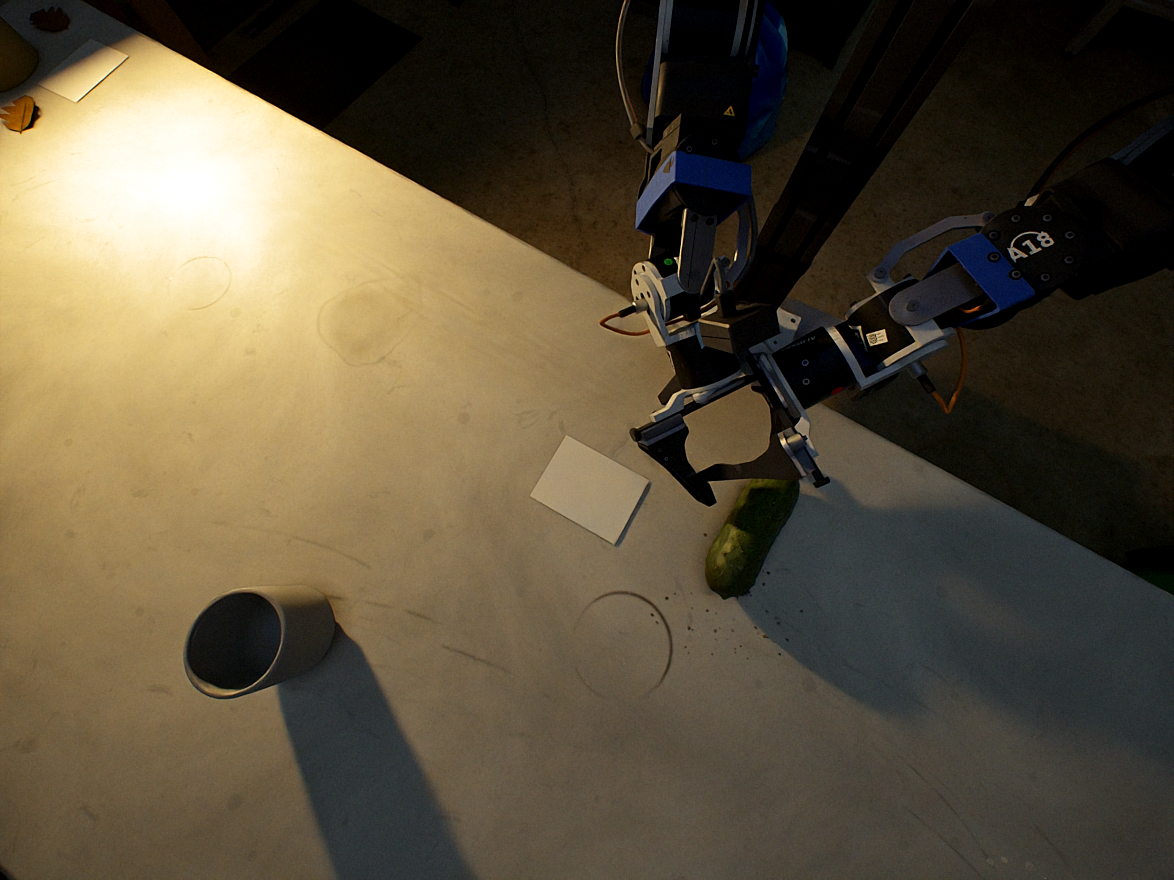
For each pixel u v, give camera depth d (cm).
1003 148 159.0
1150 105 164.8
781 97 143.4
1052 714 43.8
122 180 62.2
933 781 42.2
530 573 47.5
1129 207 32.5
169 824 41.2
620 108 164.0
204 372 54.0
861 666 45.0
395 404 52.9
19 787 42.0
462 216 60.5
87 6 72.2
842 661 45.1
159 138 64.3
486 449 51.3
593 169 156.0
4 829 41.1
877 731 43.4
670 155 37.8
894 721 43.6
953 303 34.2
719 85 38.2
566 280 57.7
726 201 38.8
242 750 42.9
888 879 40.1
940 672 44.9
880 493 50.0
